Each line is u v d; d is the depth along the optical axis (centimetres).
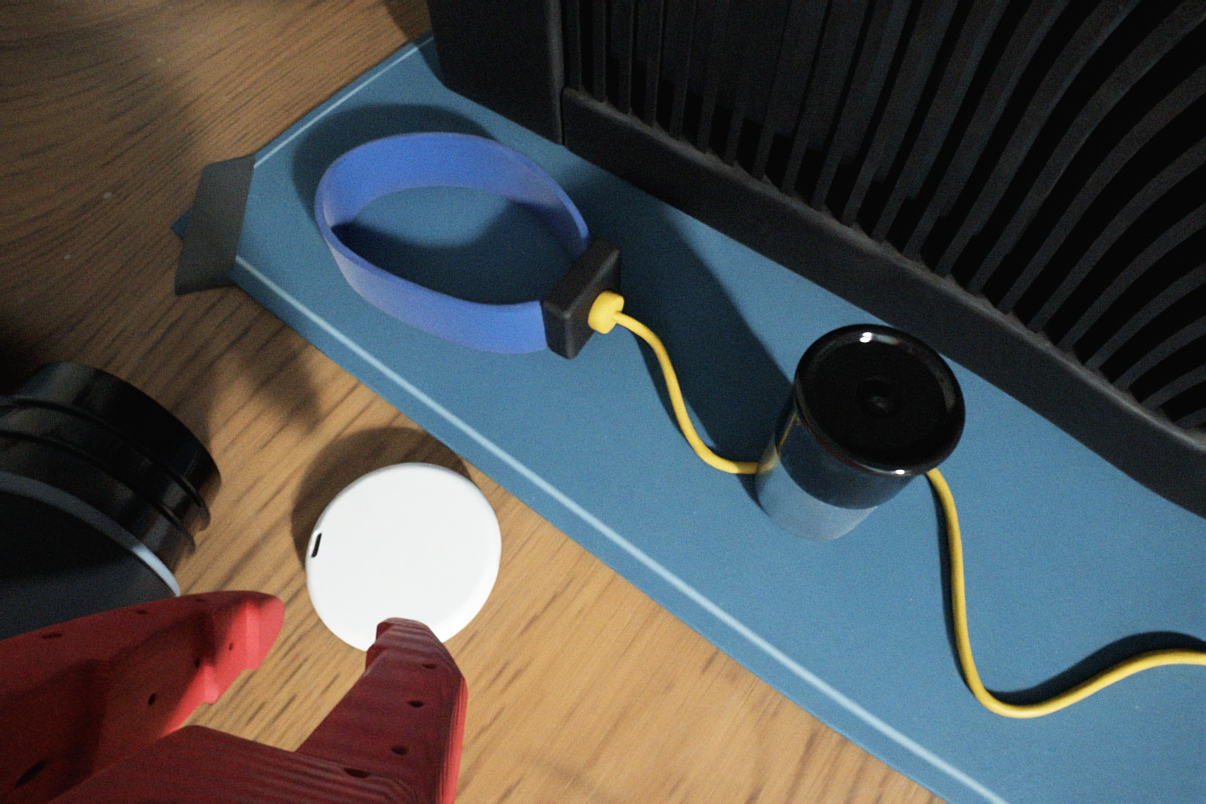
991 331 14.4
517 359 16.0
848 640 13.0
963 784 11.5
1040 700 12.2
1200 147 9.4
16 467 9.6
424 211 18.2
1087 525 14.0
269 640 9.5
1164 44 8.8
